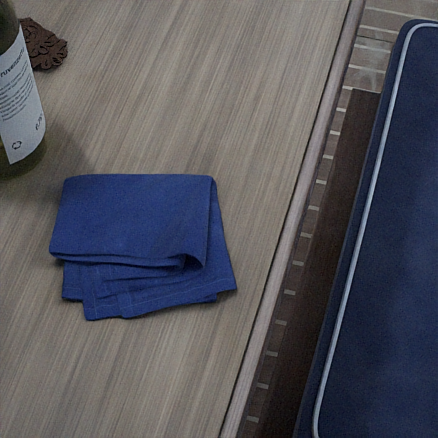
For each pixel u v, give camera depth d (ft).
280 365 3.491
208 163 2.580
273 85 2.733
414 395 3.041
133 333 2.296
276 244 2.434
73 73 2.776
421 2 6.295
